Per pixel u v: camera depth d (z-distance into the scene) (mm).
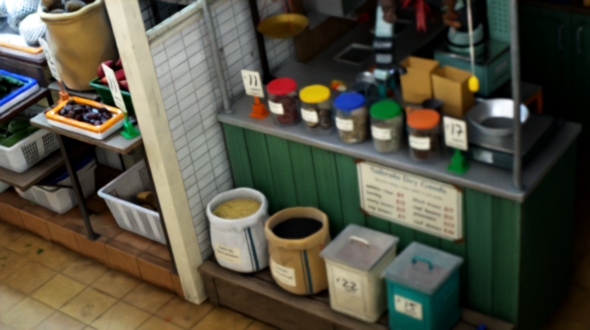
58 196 4811
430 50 4298
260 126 3865
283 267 3801
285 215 3892
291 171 3897
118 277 4597
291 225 3871
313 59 4309
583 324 3602
